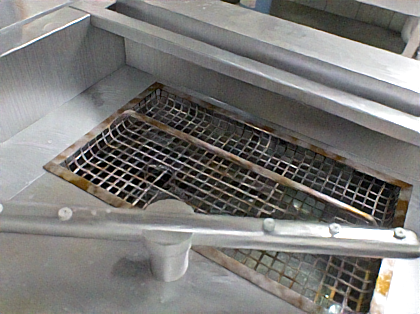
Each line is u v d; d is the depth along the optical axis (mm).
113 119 544
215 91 596
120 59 644
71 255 387
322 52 483
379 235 340
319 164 561
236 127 577
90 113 554
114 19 530
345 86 457
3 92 466
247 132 596
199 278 380
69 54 537
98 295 359
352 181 549
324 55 461
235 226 334
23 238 397
